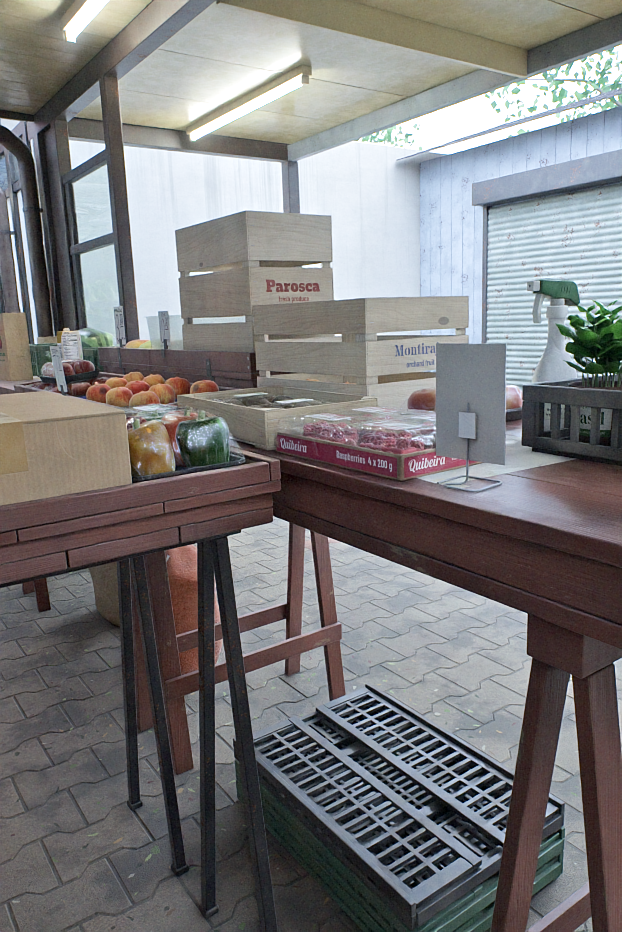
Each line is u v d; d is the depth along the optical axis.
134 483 0.906
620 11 2.857
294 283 1.779
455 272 7.106
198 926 1.330
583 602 0.682
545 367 1.158
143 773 1.788
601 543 0.645
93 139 4.102
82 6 2.538
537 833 0.854
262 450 1.147
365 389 1.373
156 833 1.575
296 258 1.772
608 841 0.742
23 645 2.535
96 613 2.793
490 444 0.835
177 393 1.814
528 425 1.039
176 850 1.447
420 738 1.627
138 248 5.746
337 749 1.589
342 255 6.911
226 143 4.573
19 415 0.897
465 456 0.864
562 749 1.820
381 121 4.078
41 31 2.851
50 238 4.038
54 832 1.594
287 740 1.649
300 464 1.037
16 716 2.074
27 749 1.908
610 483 0.848
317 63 3.311
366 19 2.718
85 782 1.763
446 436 0.881
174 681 1.744
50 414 0.895
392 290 7.336
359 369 1.378
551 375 1.155
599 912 0.751
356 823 1.362
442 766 1.520
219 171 6.052
